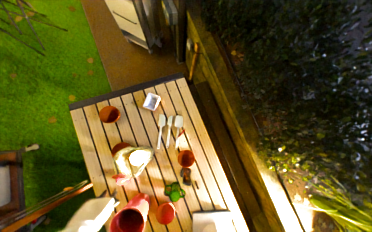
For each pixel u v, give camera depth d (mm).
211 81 1035
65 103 1315
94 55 1443
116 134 636
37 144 1182
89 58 1413
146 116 672
